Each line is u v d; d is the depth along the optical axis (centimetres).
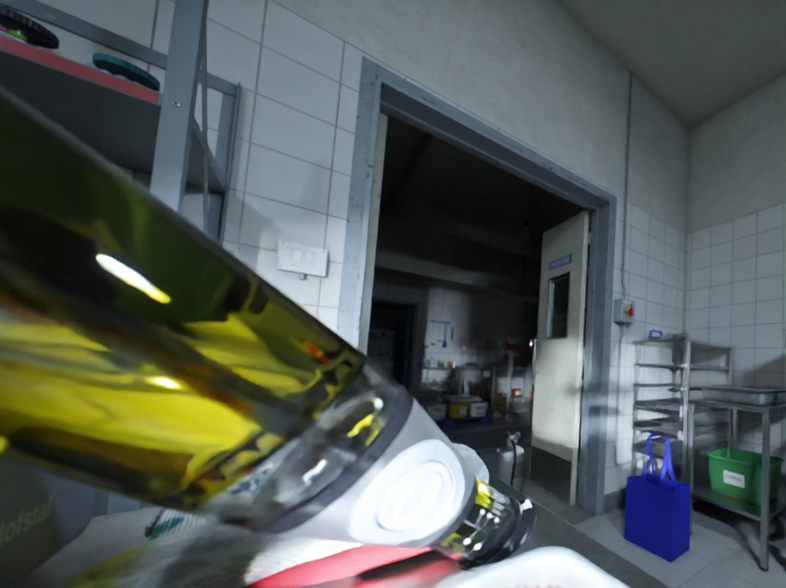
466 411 486.1
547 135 189.8
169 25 96.9
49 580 17.3
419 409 16.0
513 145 173.9
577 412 227.8
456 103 153.9
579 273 234.7
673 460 199.5
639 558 165.4
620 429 228.5
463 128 158.2
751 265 244.9
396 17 137.7
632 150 241.8
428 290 694.0
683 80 245.7
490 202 523.0
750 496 179.3
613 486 223.0
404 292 663.1
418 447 14.8
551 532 24.3
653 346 255.6
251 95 108.3
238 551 16.8
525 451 361.0
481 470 25.8
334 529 13.0
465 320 746.7
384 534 14.4
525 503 22.3
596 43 217.9
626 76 238.2
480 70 162.6
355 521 13.2
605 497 217.6
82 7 87.1
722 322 258.8
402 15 139.3
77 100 66.7
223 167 103.5
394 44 137.1
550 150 191.1
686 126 291.8
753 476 177.9
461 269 558.5
